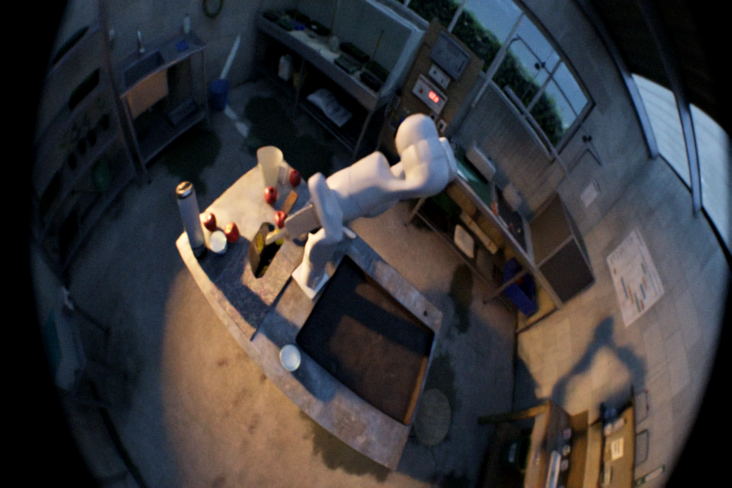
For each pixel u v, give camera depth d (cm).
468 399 171.3
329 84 284.0
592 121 141.0
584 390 104.9
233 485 62.6
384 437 65.0
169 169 137.3
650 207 88.0
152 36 79.7
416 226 258.2
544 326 208.1
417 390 78.5
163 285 98.4
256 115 226.3
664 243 59.1
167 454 43.1
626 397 52.5
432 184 29.6
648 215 89.9
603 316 122.6
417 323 97.0
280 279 78.9
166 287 99.6
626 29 53.9
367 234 219.0
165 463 37.8
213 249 68.4
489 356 209.2
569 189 190.4
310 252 63.5
